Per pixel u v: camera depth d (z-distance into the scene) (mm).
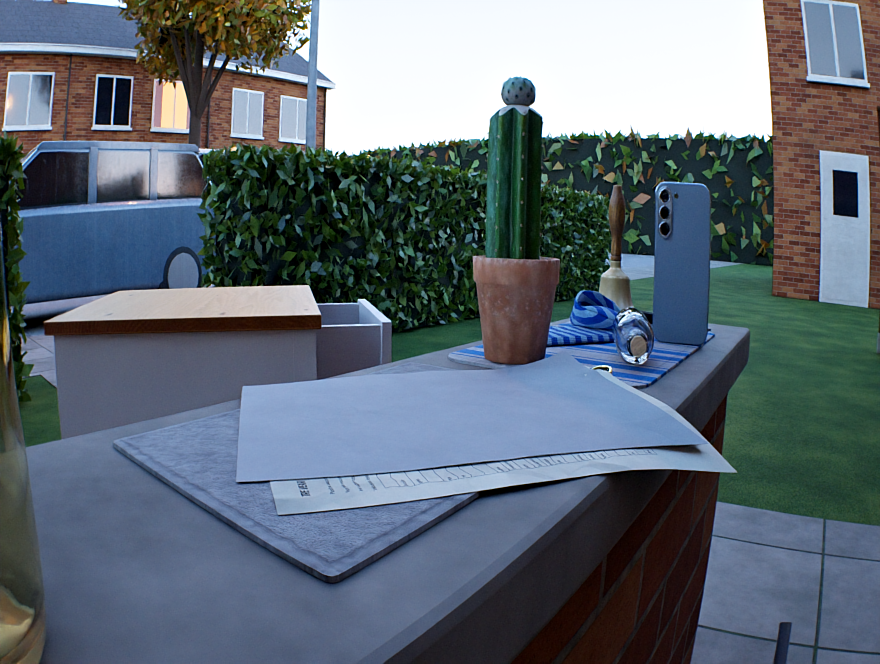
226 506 257
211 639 168
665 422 397
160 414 777
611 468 319
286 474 295
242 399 426
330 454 326
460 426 379
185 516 249
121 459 304
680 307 675
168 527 236
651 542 523
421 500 276
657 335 692
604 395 452
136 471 291
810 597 1168
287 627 180
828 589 1177
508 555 233
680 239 668
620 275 852
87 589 179
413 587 209
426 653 185
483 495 289
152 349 767
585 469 316
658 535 544
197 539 230
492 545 240
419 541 243
